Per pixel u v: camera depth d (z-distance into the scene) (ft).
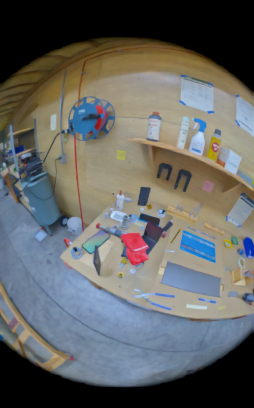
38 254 4.170
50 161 4.105
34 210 4.003
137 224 2.310
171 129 1.737
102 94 1.672
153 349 1.531
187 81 0.744
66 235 5.293
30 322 1.565
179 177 2.178
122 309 2.994
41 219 4.405
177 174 2.284
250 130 0.618
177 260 1.705
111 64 0.856
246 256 1.516
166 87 1.093
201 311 0.925
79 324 2.290
